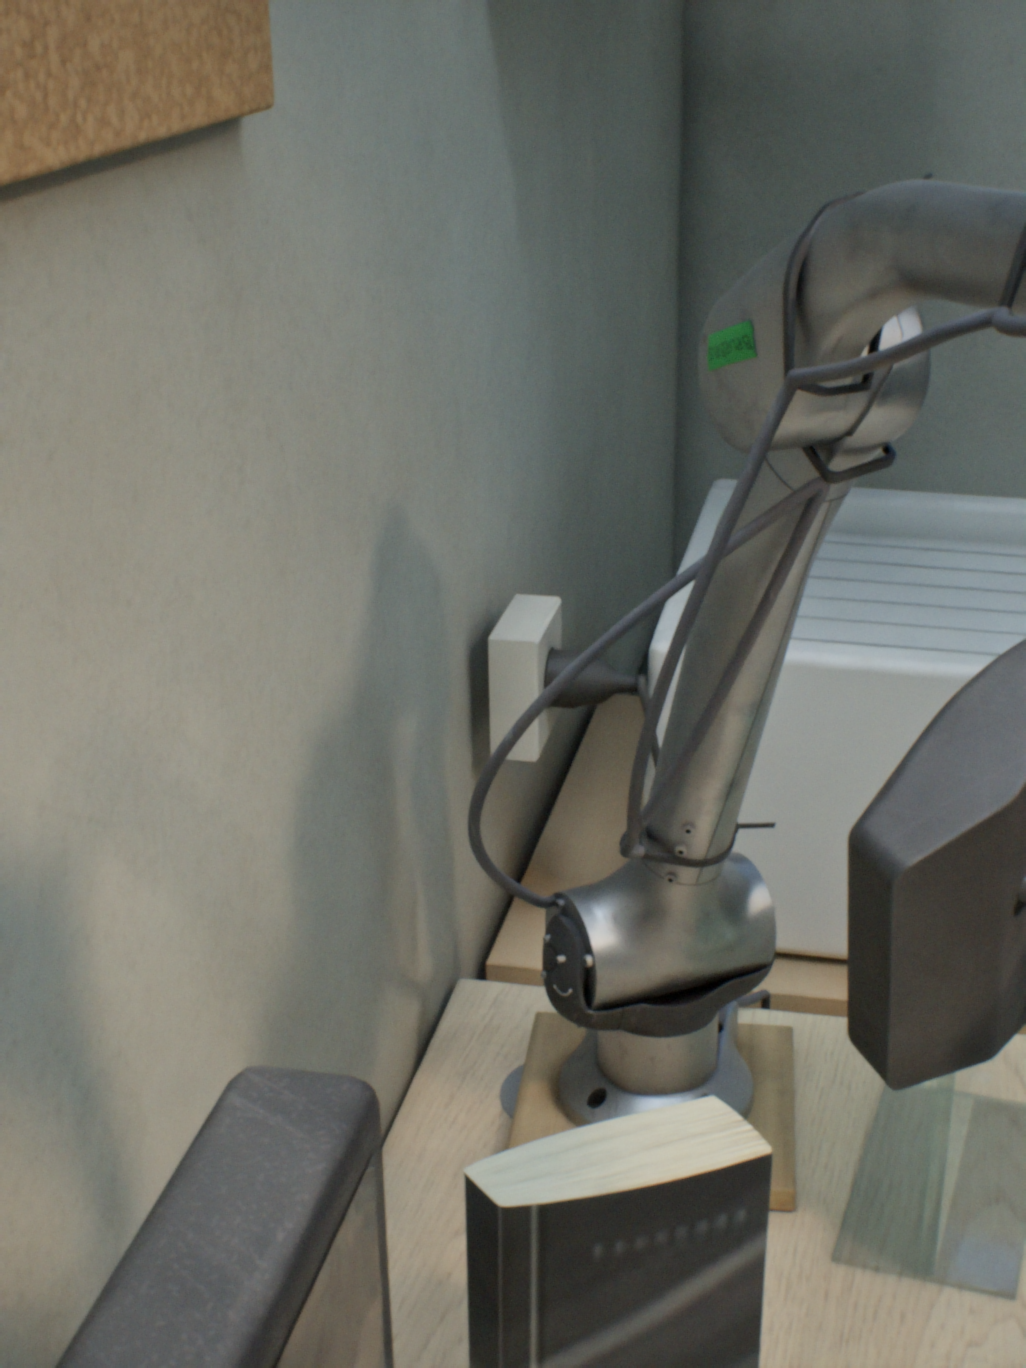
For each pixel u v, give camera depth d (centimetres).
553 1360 70.2
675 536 212.4
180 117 58.2
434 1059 105.6
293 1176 34.8
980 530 139.3
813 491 72.5
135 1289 31.9
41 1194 57.6
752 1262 71.4
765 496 76.2
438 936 109.2
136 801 63.0
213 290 66.6
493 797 122.0
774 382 68.9
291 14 72.5
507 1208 66.7
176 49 57.5
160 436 62.8
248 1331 31.2
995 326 53.8
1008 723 34.0
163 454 63.2
